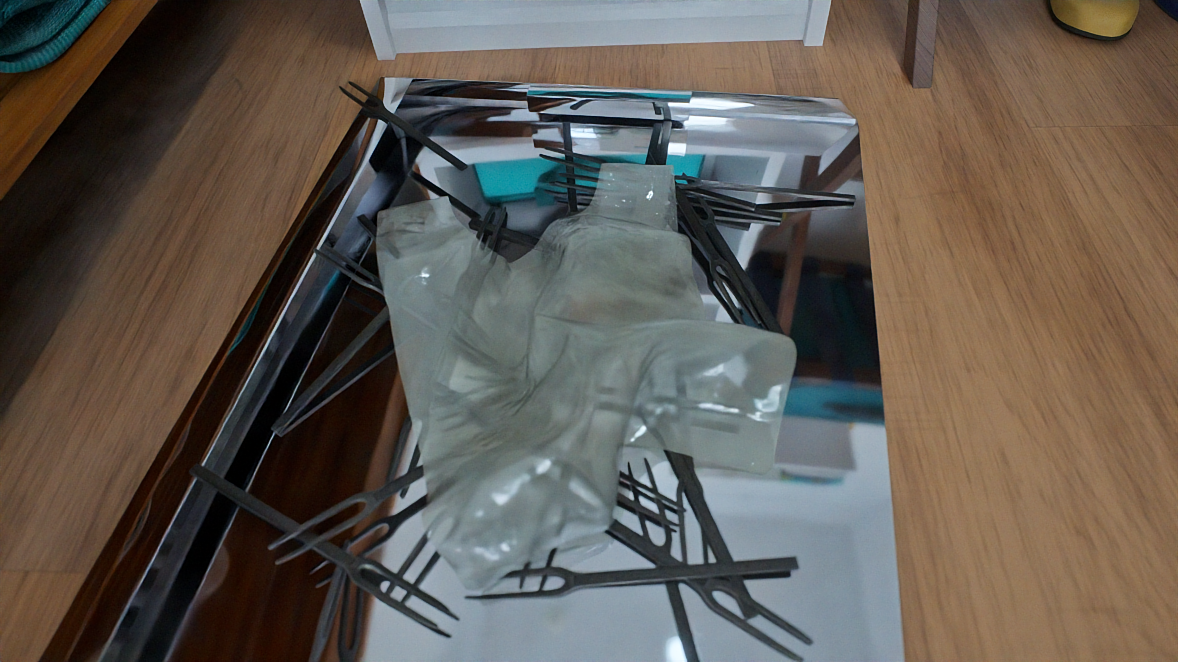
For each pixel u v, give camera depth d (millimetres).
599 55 799
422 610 437
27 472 514
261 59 838
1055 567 431
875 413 502
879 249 598
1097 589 422
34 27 573
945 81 735
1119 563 430
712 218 617
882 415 500
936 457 480
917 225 612
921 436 490
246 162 720
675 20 785
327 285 607
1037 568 431
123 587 431
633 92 710
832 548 445
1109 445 478
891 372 523
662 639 419
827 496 467
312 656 399
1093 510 451
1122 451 474
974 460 477
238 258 636
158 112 785
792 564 430
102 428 534
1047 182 635
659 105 701
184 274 628
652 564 446
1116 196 620
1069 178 637
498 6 787
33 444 528
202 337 582
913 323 549
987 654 404
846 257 592
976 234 602
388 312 561
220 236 655
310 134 742
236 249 643
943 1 830
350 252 630
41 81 555
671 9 778
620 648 417
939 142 677
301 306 595
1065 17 771
